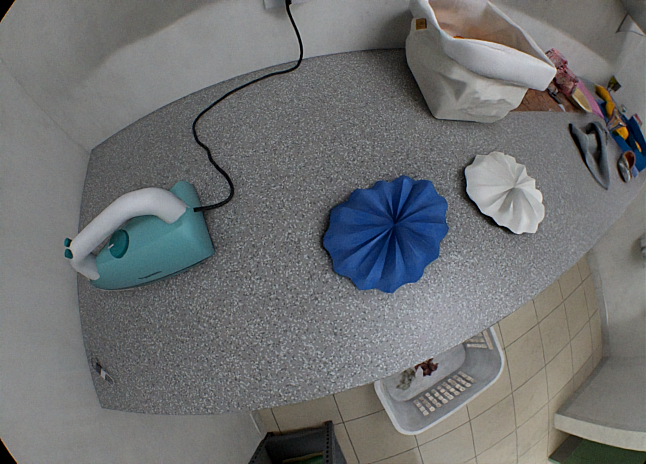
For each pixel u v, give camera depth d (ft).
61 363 0.671
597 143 1.279
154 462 0.940
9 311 0.381
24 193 0.636
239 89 1.437
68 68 0.659
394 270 0.990
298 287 1.070
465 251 1.116
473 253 1.112
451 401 2.770
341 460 2.786
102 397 0.815
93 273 0.813
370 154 1.272
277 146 1.288
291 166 1.249
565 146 1.378
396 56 1.568
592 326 3.490
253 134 1.317
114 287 0.976
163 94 1.358
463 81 0.974
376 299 1.054
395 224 1.057
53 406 0.426
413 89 1.445
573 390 3.021
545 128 1.419
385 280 1.004
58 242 0.958
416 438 3.135
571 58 1.610
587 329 3.487
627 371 1.796
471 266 1.093
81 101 0.950
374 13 1.273
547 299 3.814
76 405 0.617
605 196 1.250
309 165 1.250
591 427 1.584
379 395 2.690
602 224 1.166
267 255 1.111
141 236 0.876
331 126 1.329
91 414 0.697
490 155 1.137
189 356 0.958
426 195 1.117
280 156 1.268
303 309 1.041
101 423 0.733
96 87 0.953
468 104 1.127
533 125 1.415
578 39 1.233
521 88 0.920
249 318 1.025
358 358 0.976
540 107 1.497
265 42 1.319
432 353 0.974
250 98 1.413
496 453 2.812
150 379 0.901
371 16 1.296
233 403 0.898
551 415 2.911
